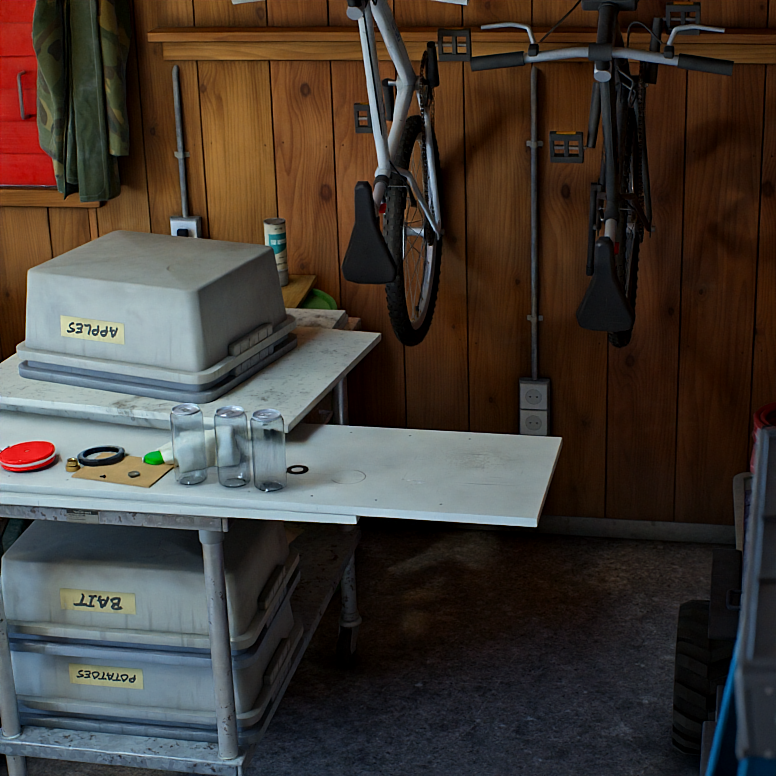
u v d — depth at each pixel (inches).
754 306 196.30
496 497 126.85
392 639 188.40
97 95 196.77
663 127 190.88
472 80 193.34
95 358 144.81
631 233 189.59
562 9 188.34
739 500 194.20
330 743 168.86
